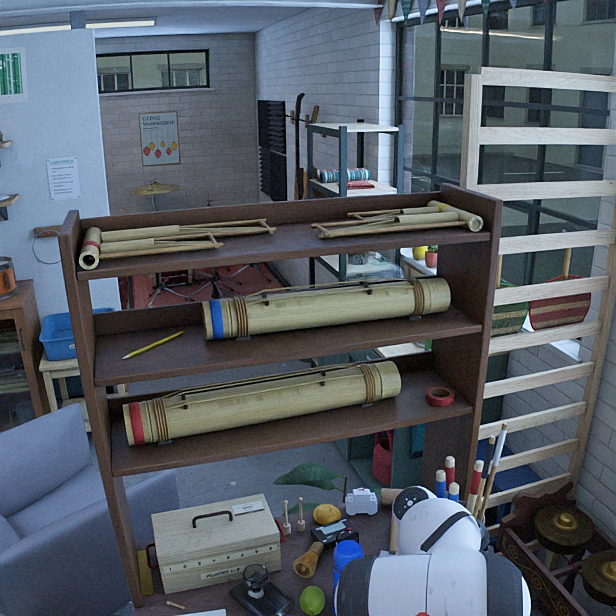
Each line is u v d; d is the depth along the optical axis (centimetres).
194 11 429.7
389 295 127.7
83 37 291.8
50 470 213.3
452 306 139.8
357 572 62.9
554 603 166.9
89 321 113.6
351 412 135.2
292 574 138.5
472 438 139.2
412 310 130.0
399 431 242.8
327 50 412.8
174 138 636.9
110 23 436.6
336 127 316.4
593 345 190.9
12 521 196.9
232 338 123.6
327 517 154.5
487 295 126.2
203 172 660.3
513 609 56.2
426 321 131.2
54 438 217.7
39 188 311.4
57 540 159.9
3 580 147.4
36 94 294.2
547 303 180.7
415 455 247.3
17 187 307.3
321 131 328.3
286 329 124.4
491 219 120.9
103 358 114.6
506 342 175.3
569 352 208.7
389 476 280.0
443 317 133.4
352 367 137.8
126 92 602.7
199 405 122.7
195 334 125.8
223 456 120.2
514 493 200.7
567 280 176.5
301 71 477.5
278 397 127.5
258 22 522.5
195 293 550.8
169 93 619.2
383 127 315.4
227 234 115.2
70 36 289.5
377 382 134.6
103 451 111.0
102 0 277.8
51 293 332.9
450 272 140.1
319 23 421.4
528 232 241.2
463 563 61.5
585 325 183.6
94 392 106.5
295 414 130.3
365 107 361.8
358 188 325.9
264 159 628.6
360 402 135.6
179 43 604.0
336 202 131.9
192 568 131.2
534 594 222.0
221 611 127.0
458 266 136.2
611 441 192.0
